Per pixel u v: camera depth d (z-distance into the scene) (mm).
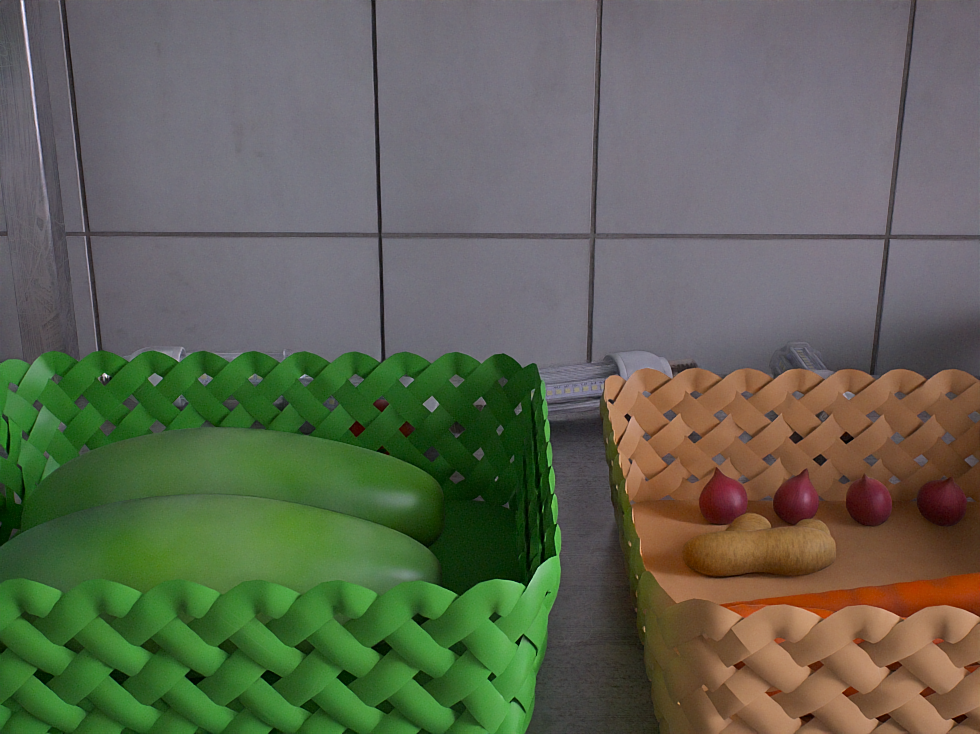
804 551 668
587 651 617
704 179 1008
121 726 519
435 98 988
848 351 1056
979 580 618
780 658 495
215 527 556
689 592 666
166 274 1038
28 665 503
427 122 994
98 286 1042
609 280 1037
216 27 971
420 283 1039
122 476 630
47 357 761
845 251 1027
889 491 775
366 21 969
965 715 540
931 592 616
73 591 487
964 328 1048
